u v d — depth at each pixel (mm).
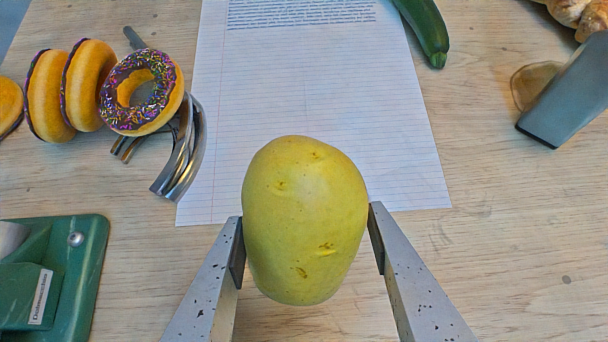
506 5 497
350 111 412
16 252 283
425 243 340
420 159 382
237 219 159
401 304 112
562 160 379
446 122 404
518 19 483
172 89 352
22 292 254
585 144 388
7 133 407
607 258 330
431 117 408
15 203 365
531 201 358
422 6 435
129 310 315
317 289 148
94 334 306
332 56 453
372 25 479
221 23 485
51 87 324
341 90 427
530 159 381
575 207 354
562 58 449
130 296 321
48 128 336
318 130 401
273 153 128
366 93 424
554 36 467
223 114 413
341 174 129
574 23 442
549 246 336
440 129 400
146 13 500
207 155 388
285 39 469
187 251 340
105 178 378
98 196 368
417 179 371
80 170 383
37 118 325
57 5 514
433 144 390
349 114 411
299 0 505
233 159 385
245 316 312
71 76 322
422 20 432
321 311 313
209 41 470
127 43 472
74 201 366
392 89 427
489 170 375
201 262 335
